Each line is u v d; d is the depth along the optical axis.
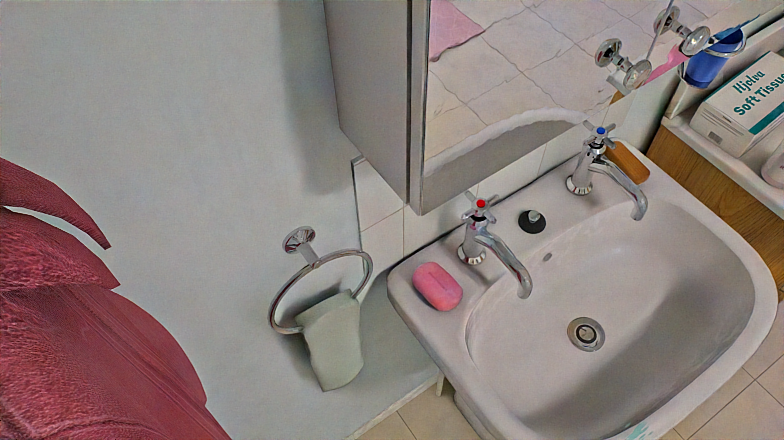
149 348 0.390
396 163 0.585
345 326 0.952
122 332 0.350
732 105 1.147
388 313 1.165
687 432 1.660
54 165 0.499
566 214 1.061
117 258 0.619
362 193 0.795
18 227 0.226
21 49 0.418
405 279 0.991
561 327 1.091
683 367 1.027
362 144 0.641
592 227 1.095
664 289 1.125
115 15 0.441
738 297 1.018
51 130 0.475
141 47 0.471
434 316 0.954
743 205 1.193
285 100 0.603
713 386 0.889
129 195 0.569
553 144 1.048
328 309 0.881
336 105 0.653
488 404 0.877
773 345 1.798
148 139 0.537
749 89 1.170
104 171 0.533
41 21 0.413
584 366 1.051
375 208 0.842
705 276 1.085
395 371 1.454
